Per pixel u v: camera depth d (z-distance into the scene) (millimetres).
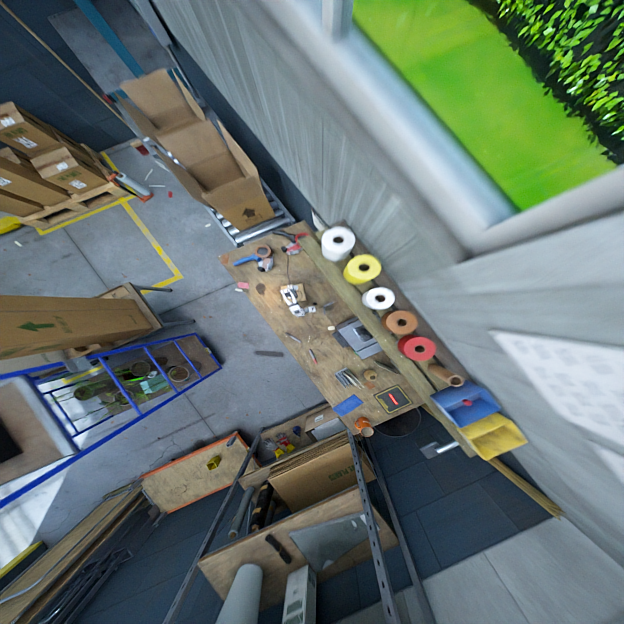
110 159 2033
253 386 1901
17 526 1818
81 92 1605
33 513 1825
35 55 1360
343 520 880
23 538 1812
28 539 1814
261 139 833
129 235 1986
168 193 2013
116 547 1473
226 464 1667
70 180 1716
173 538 1448
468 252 351
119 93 1229
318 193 692
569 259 207
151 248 1979
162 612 1026
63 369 1476
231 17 430
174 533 1489
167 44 929
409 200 357
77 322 1079
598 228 174
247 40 437
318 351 1115
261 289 1135
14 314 884
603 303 208
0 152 1675
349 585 834
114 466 1853
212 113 1285
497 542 777
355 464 1031
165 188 2017
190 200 2010
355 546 887
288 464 1263
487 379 548
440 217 355
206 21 542
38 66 1407
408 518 972
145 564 1339
